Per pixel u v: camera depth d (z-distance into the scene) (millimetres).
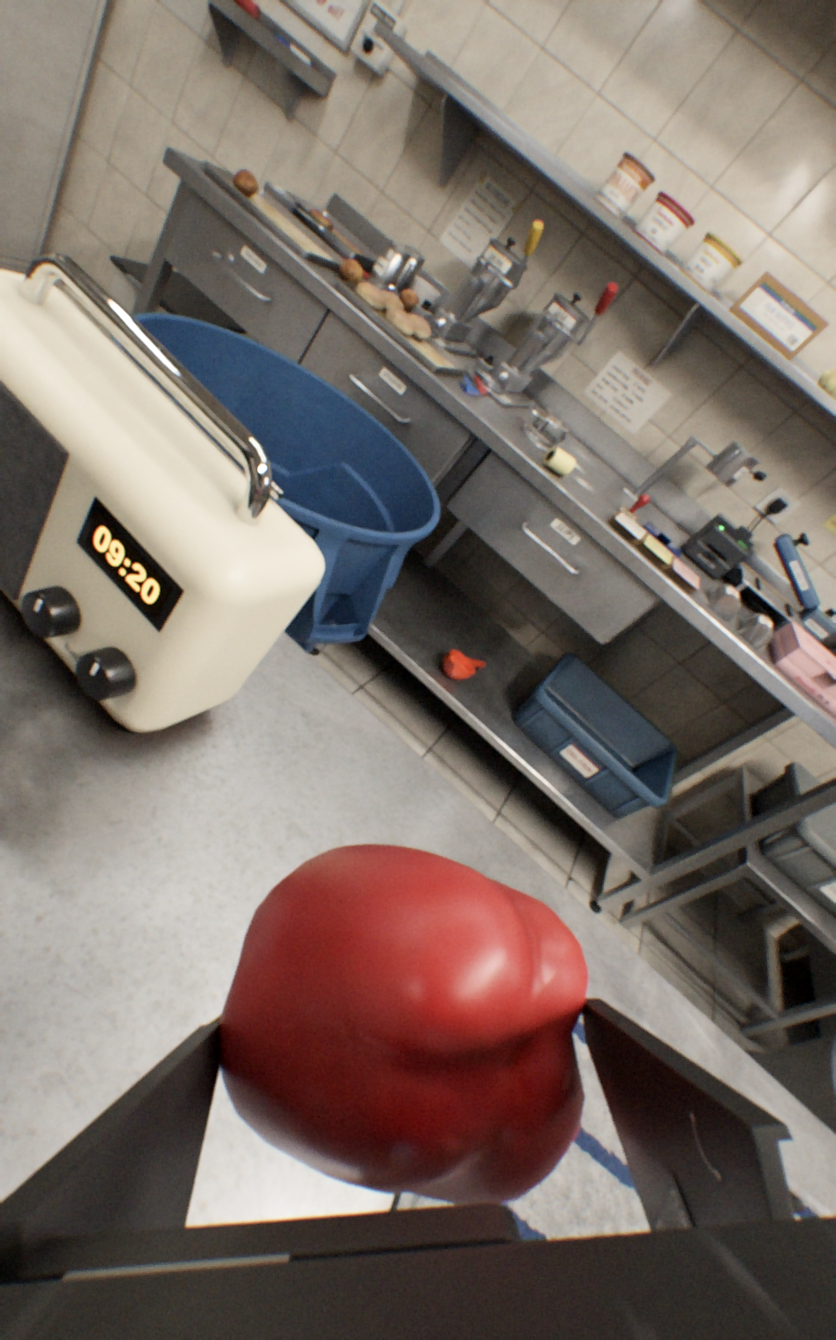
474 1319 50
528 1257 57
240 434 290
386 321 1476
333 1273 57
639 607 1467
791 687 1380
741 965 2150
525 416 1742
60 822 314
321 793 422
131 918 303
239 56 1970
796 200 1575
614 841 1782
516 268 1708
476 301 1734
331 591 1099
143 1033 274
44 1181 73
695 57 1549
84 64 2118
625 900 1830
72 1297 56
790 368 1499
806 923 1667
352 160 1954
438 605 2138
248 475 293
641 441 1929
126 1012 276
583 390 1940
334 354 1530
